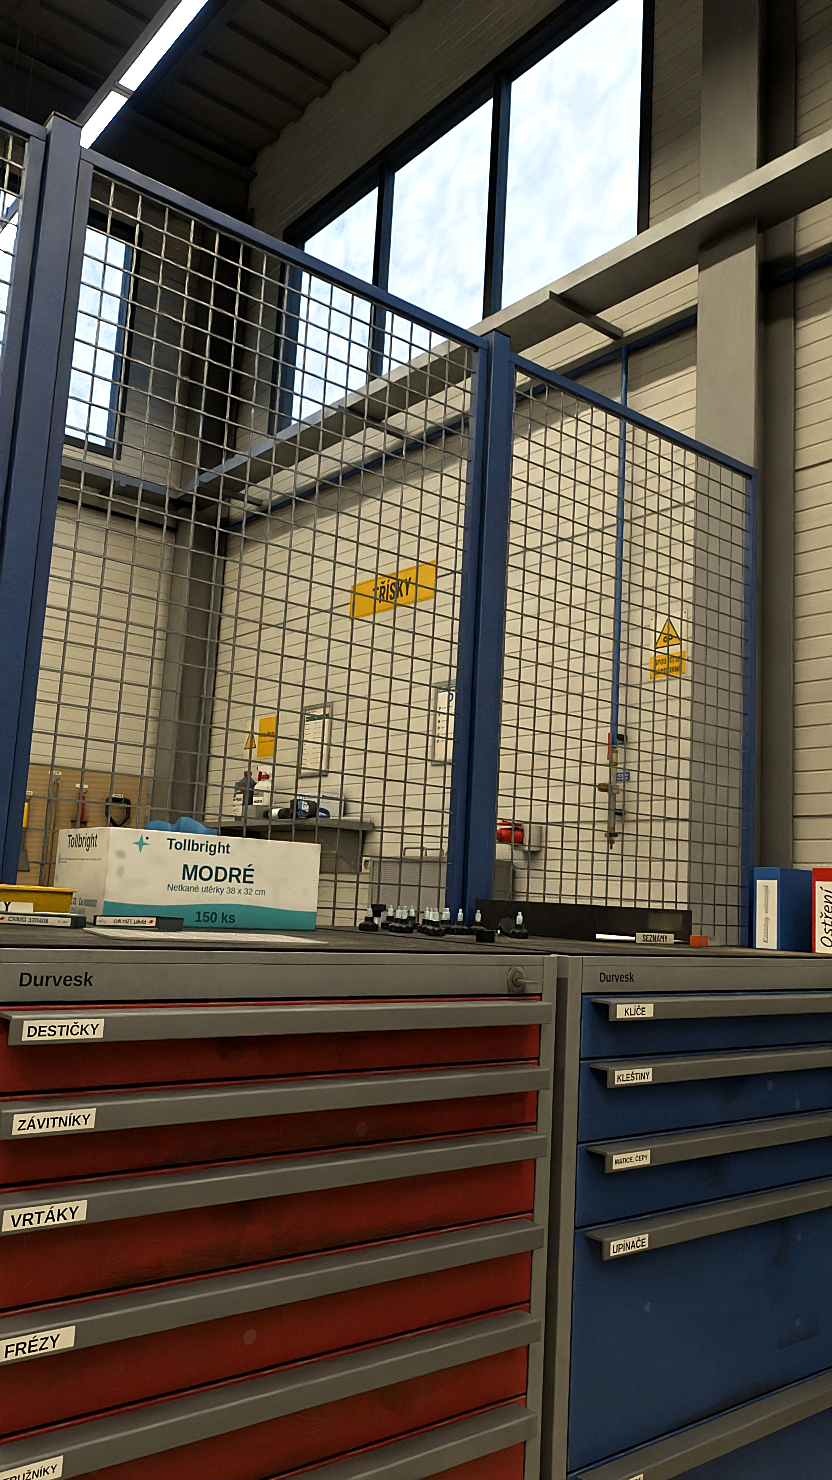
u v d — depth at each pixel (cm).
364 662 474.8
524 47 446.9
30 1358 89.8
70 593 176.5
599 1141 138.7
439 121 492.1
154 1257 100.6
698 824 302.7
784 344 324.9
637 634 356.8
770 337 329.2
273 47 547.0
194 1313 99.0
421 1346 115.7
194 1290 100.6
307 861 165.8
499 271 448.2
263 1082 109.1
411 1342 116.6
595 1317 135.4
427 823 426.9
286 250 207.3
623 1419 137.0
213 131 609.8
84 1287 96.4
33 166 177.2
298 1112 107.5
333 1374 107.8
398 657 456.2
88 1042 95.1
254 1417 101.9
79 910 154.0
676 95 376.0
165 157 595.7
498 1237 122.2
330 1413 110.9
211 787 566.5
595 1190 137.2
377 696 464.0
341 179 547.2
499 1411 123.8
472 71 472.0
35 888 141.8
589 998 139.3
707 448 287.0
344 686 484.7
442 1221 121.7
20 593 168.9
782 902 269.1
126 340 186.4
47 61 559.8
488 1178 126.4
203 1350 102.9
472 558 231.0
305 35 533.6
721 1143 148.2
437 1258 116.7
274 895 162.1
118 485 548.8
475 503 232.9
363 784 210.0
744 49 327.6
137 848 150.4
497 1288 125.9
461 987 126.2
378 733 459.9
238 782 512.7
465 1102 125.2
